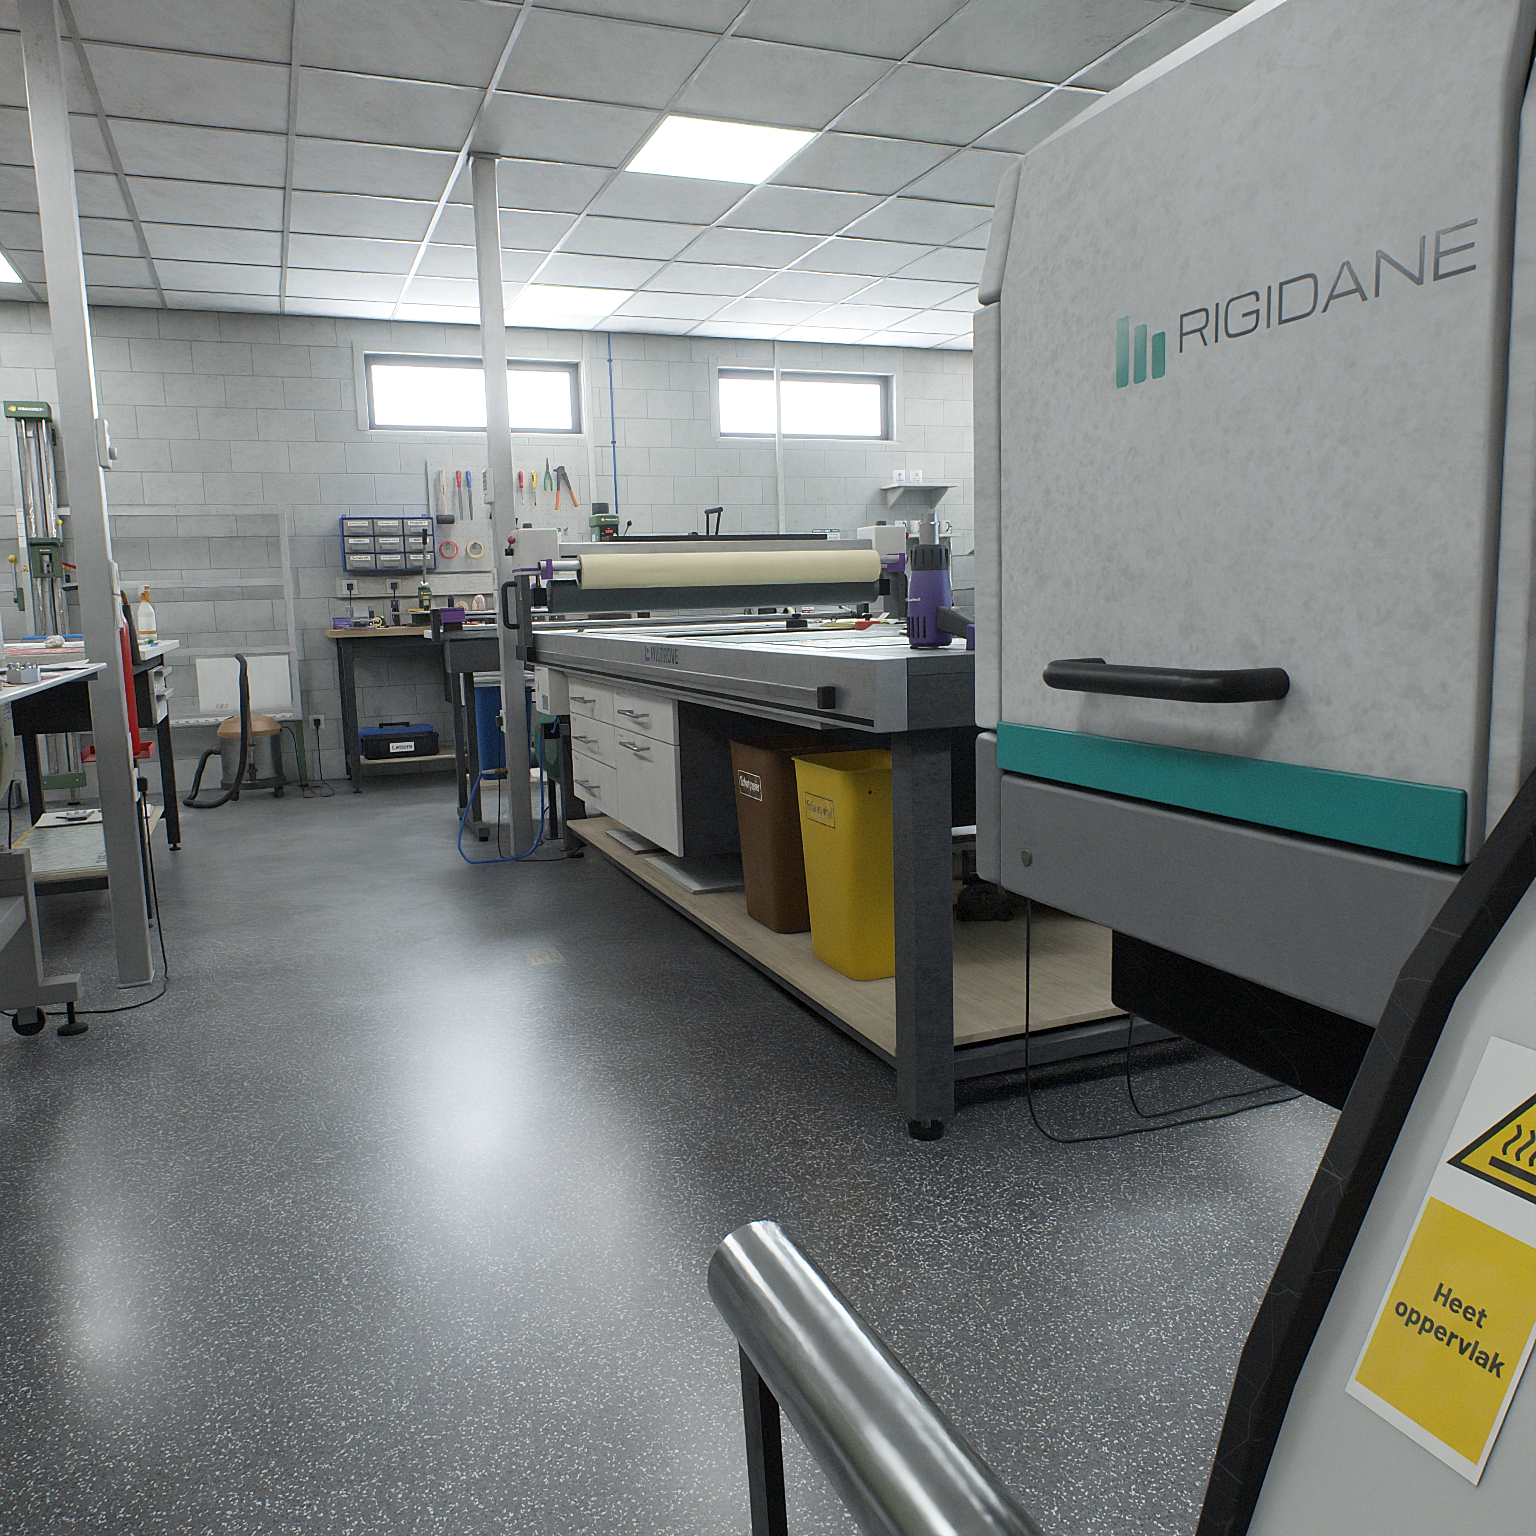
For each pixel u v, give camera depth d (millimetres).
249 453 6993
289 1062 2758
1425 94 434
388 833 5527
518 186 4946
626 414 7774
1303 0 495
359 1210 2069
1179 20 3667
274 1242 1973
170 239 5505
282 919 4041
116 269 5953
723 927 3185
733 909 3366
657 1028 2905
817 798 2754
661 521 7937
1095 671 571
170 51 3660
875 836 2650
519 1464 1446
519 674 4834
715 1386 1579
